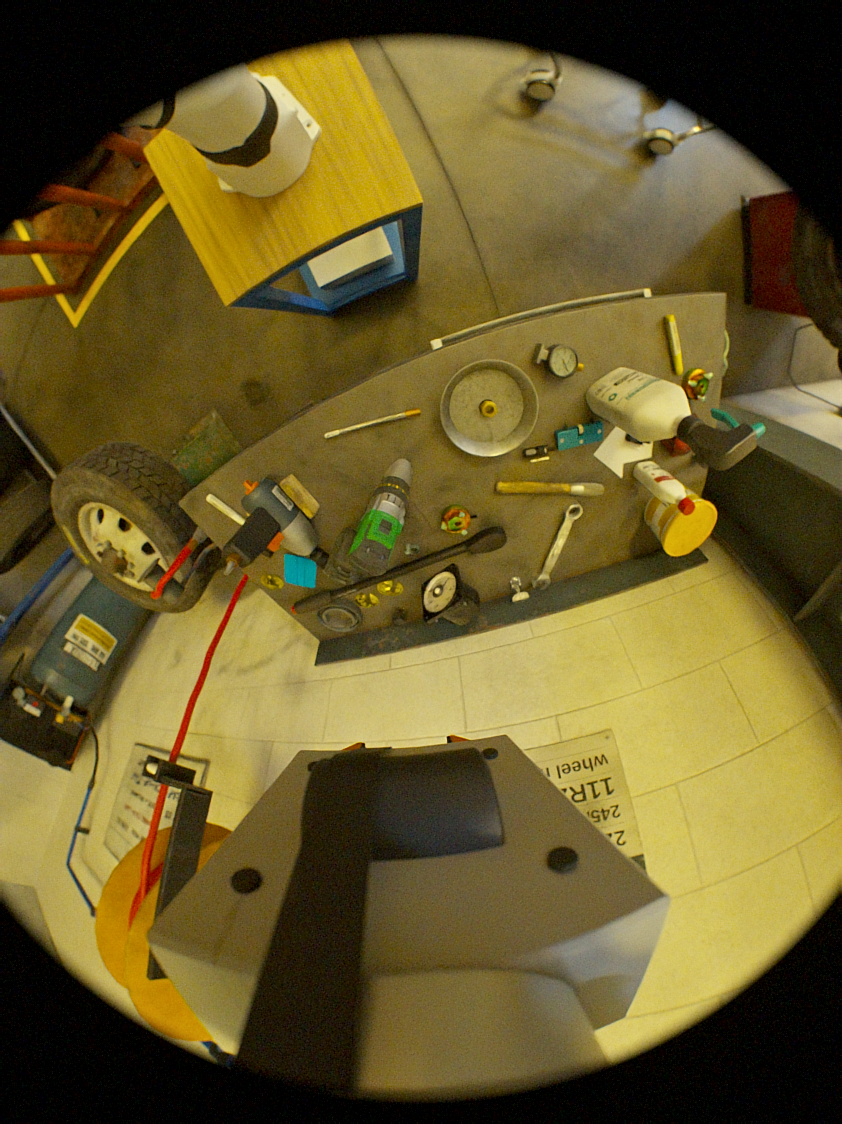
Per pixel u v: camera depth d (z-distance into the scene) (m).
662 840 0.284
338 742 0.681
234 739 0.802
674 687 0.449
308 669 0.903
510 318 0.369
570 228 0.615
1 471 0.808
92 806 0.751
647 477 0.436
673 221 0.477
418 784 0.055
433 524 0.581
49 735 0.835
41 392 0.794
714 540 0.597
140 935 0.117
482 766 0.058
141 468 0.650
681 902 0.194
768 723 0.296
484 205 0.595
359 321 0.931
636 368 0.343
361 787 0.052
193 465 1.053
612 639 0.586
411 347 1.016
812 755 0.205
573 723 0.507
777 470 0.365
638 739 0.424
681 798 0.314
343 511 0.556
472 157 0.456
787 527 0.374
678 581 0.588
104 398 0.956
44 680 0.869
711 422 0.380
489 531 0.559
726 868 0.191
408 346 1.013
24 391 0.741
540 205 0.568
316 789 0.053
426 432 0.448
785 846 0.150
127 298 0.657
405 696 0.710
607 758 0.428
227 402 1.118
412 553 0.625
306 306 0.609
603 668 0.553
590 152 0.366
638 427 0.290
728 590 0.500
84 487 0.556
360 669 0.825
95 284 0.550
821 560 0.291
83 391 0.890
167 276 0.651
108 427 1.074
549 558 0.632
